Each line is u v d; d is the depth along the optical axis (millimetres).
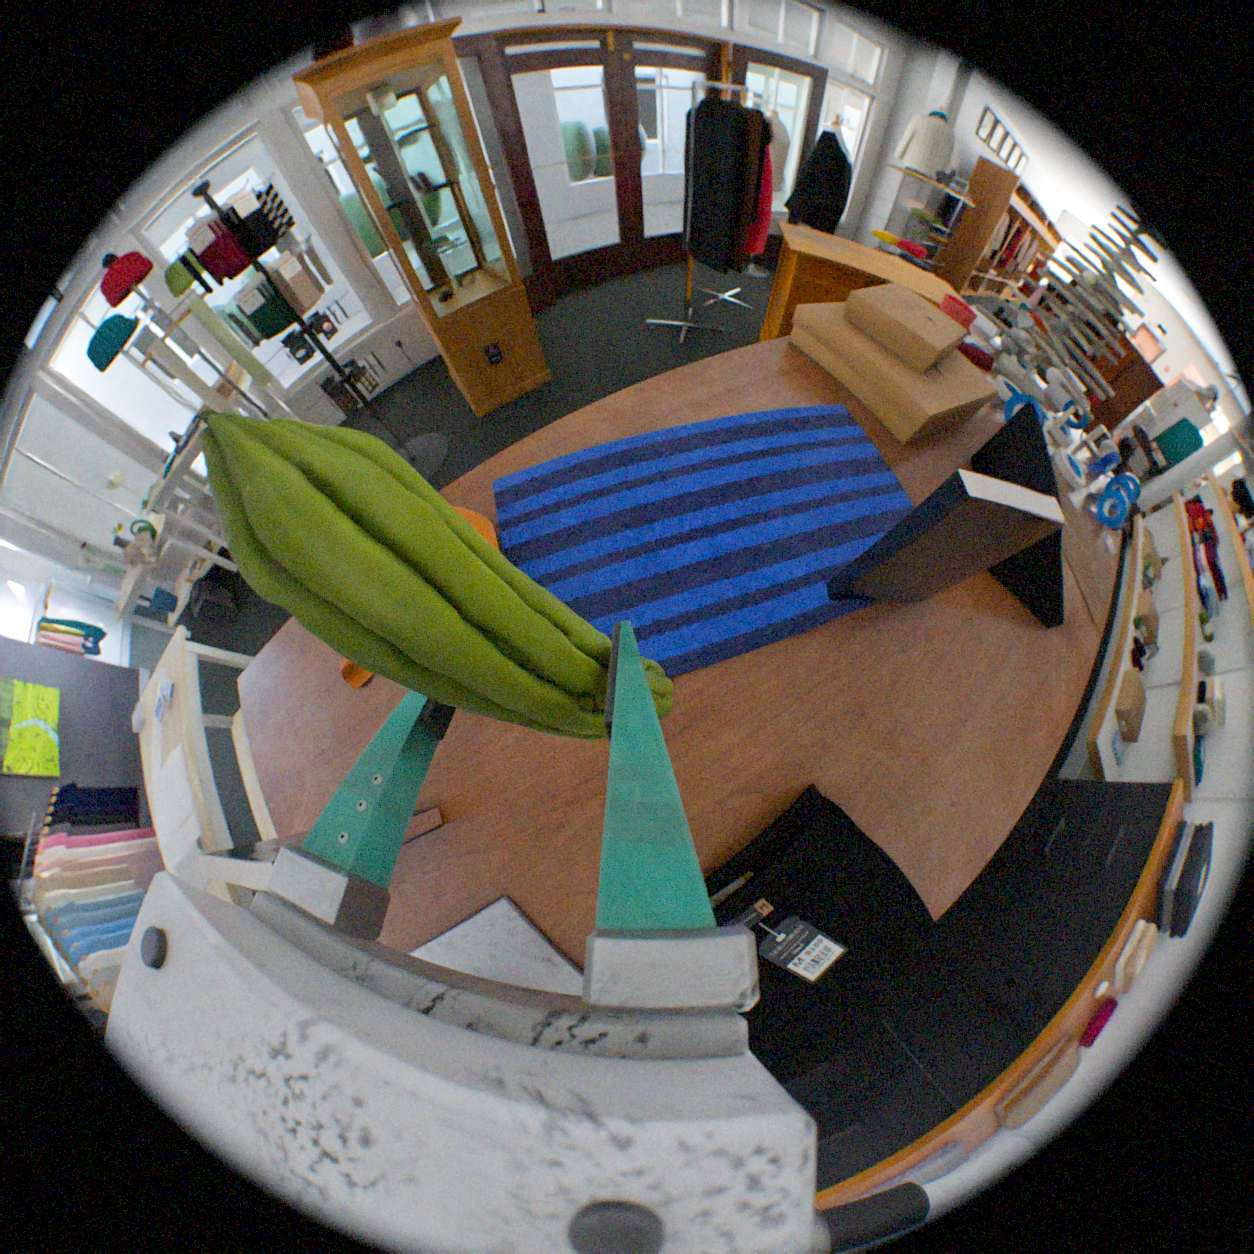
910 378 337
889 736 307
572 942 280
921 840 272
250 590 1524
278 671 377
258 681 377
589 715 90
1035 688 292
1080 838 415
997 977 328
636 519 379
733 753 319
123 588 902
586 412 431
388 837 54
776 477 383
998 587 332
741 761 316
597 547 374
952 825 270
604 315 1810
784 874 229
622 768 58
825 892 222
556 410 1580
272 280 408
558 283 1847
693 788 314
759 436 400
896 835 279
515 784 325
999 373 453
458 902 295
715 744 322
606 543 375
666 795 53
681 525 374
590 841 307
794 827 267
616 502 387
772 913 227
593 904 290
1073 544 330
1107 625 1039
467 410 1647
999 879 612
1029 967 267
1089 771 726
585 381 1625
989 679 306
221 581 1594
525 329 1289
